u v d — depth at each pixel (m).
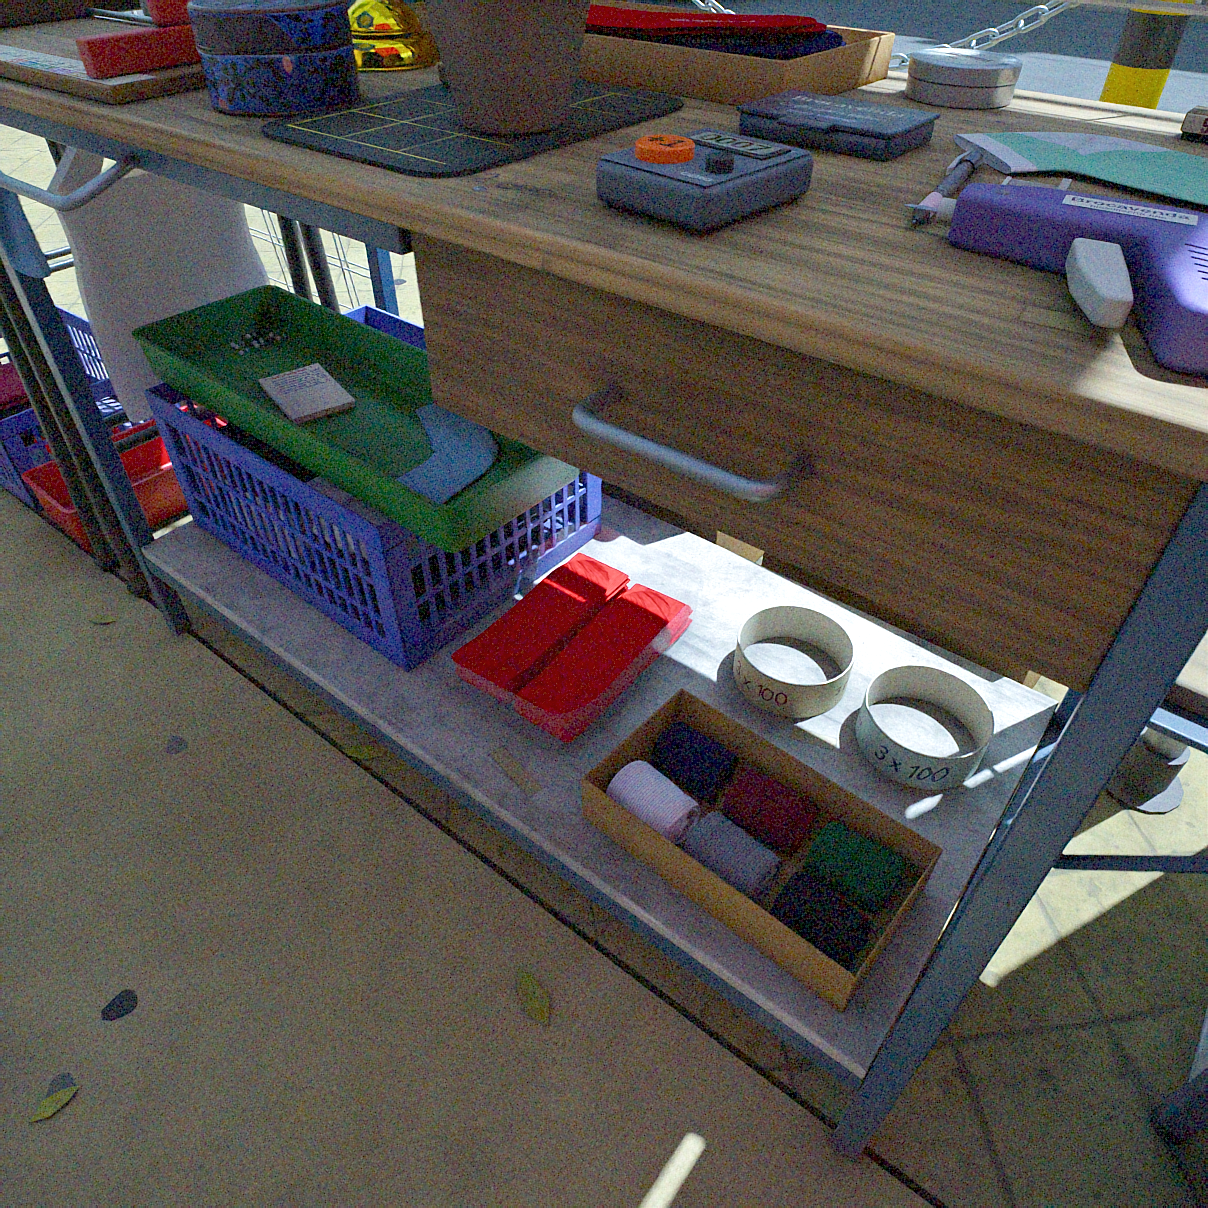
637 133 0.521
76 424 1.004
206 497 1.077
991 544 0.348
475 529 0.783
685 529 1.206
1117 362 0.291
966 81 0.569
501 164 0.465
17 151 3.183
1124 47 1.475
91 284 0.974
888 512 0.371
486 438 0.925
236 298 1.084
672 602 0.994
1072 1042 0.808
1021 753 0.869
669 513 1.209
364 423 0.957
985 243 0.362
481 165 0.455
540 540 1.040
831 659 0.968
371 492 0.814
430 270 0.475
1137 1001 0.837
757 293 0.333
